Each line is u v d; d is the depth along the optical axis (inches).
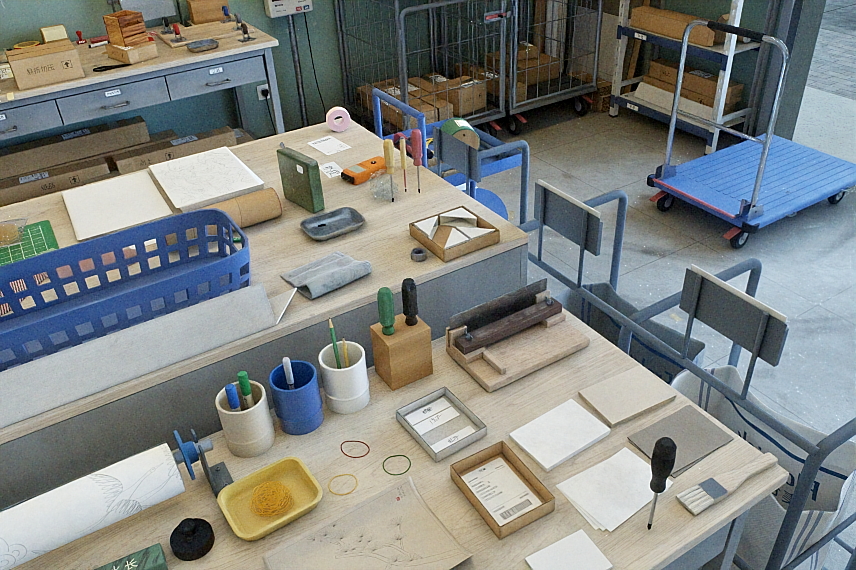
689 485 45.34
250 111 163.12
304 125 167.68
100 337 48.29
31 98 115.15
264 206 65.34
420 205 68.19
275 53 159.94
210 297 54.59
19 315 55.82
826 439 47.37
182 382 50.85
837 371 98.04
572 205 60.97
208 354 51.04
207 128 159.66
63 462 48.71
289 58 162.19
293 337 54.27
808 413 91.81
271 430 49.53
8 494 47.60
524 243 63.03
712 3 157.94
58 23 134.93
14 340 47.69
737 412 70.38
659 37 156.88
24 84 113.80
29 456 47.13
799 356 100.98
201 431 53.77
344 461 48.38
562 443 48.28
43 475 48.35
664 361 77.68
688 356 74.51
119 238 57.76
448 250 59.16
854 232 127.78
